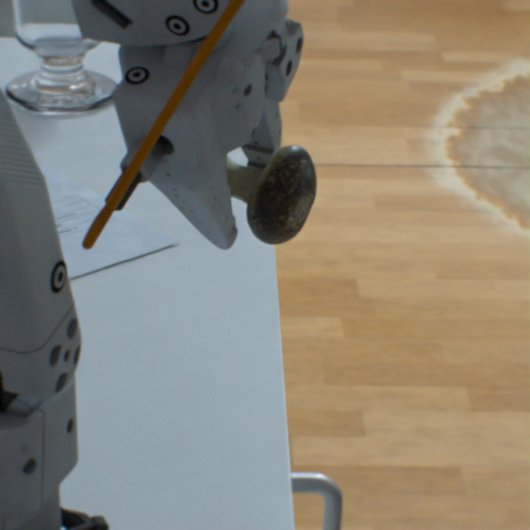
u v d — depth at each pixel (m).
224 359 0.632
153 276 0.696
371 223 2.571
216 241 0.555
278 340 0.647
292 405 2.050
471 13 3.639
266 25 0.494
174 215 0.755
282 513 0.538
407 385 2.106
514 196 2.691
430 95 3.130
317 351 2.182
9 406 0.381
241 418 0.592
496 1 3.732
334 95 3.112
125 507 0.538
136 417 0.590
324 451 1.954
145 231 0.736
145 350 0.636
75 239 0.726
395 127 2.965
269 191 0.550
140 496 0.544
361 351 2.186
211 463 0.564
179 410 0.596
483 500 1.870
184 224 0.746
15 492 0.380
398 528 1.814
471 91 3.160
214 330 0.653
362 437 1.986
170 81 0.482
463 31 3.514
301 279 2.379
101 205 0.761
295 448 1.958
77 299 0.674
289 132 2.924
